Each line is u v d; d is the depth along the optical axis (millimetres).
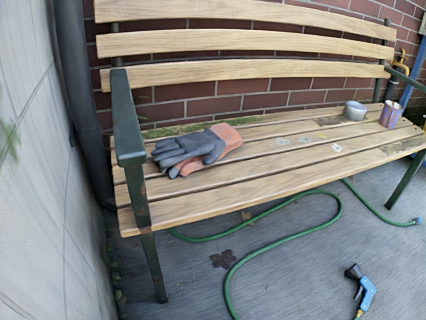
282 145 727
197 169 592
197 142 620
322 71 874
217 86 890
